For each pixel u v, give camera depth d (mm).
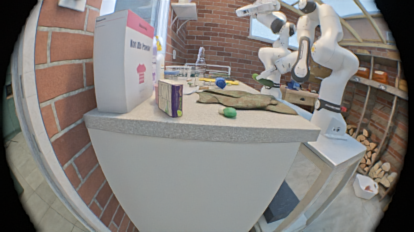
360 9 481
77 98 233
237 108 384
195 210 392
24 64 67
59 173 162
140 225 474
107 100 273
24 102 87
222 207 387
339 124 384
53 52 131
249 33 1779
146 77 389
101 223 262
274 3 434
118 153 303
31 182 480
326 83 394
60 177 162
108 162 317
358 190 708
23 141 873
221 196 361
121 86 264
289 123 302
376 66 833
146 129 271
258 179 338
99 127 269
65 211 514
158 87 319
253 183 343
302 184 1111
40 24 70
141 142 289
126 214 431
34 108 108
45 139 136
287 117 345
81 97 247
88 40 227
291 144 297
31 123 102
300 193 1002
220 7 1626
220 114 326
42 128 130
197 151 297
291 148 302
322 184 278
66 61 175
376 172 678
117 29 215
